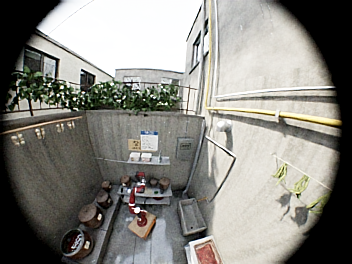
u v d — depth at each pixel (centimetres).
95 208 84.4
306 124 17.7
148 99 134.6
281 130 34.3
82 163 115.5
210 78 130.5
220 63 97.1
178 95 535.5
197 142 178.5
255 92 51.5
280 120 34.8
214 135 125.1
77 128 105.7
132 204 104.8
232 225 56.0
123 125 145.5
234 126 84.7
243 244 33.4
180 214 127.6
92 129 136.8
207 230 92.1
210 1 60.3
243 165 67.4
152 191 161.8
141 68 430.3
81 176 107.7
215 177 110.5
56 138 64.7
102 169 170.5
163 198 182.1
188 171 203.8
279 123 35.7
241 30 44.7
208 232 87.9
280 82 30.1
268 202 33.1
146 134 156.9
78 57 151.9
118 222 111.6
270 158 41.3
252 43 40.7
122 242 77.5
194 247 60.9
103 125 138.8
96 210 82.6
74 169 94.0
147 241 89.8
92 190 130.1
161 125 155.9
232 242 44.7
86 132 130.0
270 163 40.6
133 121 146.1
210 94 135.3
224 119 102.6
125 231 98.6
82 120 116.6
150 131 156.1
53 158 58.0
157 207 167.1
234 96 82.0
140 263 52.1
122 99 135.0
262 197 39.4
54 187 50.6
